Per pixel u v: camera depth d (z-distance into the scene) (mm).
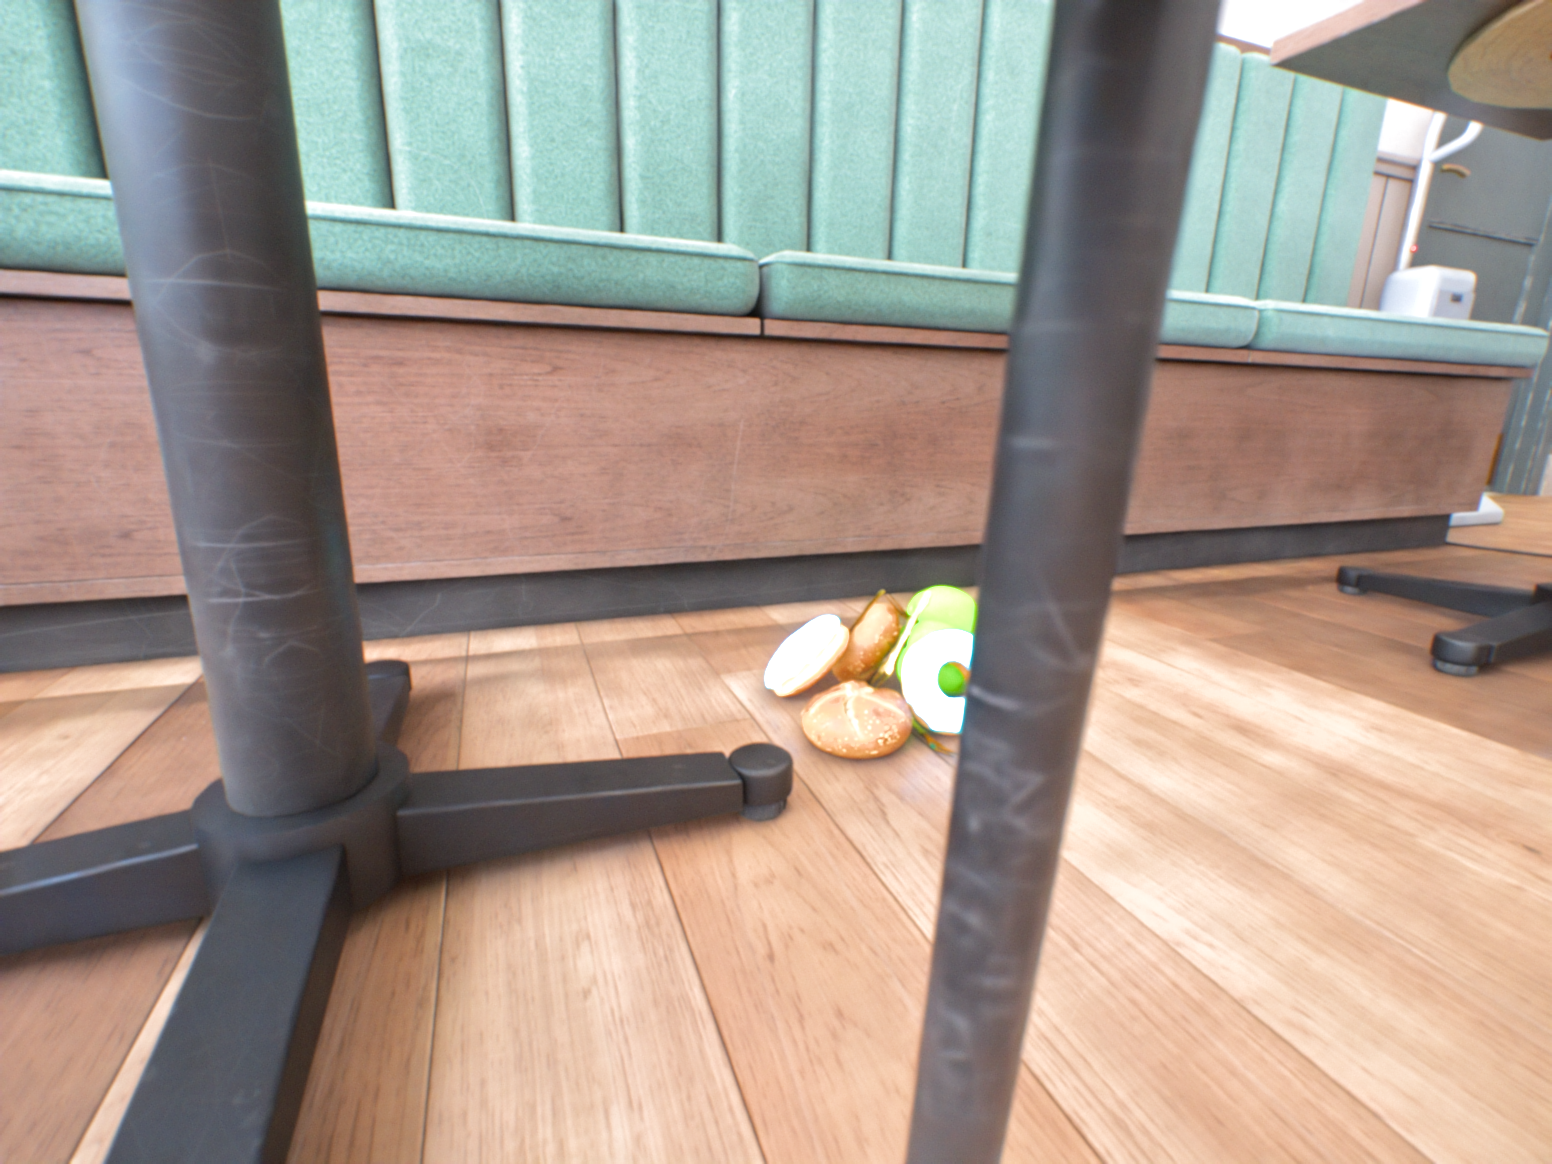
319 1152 282
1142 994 367
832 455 966
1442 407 1431
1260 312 1150
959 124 1285
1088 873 459
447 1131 291
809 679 680
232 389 322
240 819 369
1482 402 1476
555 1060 323
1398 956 396
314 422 351
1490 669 841
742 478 927
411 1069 317
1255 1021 352
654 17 1071
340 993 355
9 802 508
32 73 849
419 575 813
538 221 1078
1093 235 91
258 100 312
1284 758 616
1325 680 795
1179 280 1552
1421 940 408
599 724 648
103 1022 337
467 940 391
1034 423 101
